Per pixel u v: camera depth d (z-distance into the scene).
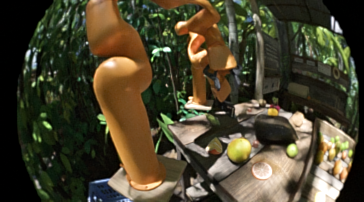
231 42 1.311
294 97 1.236
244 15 2.199
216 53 0.389
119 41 0.177
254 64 3.489
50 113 0.398
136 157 0.224
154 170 0.267
